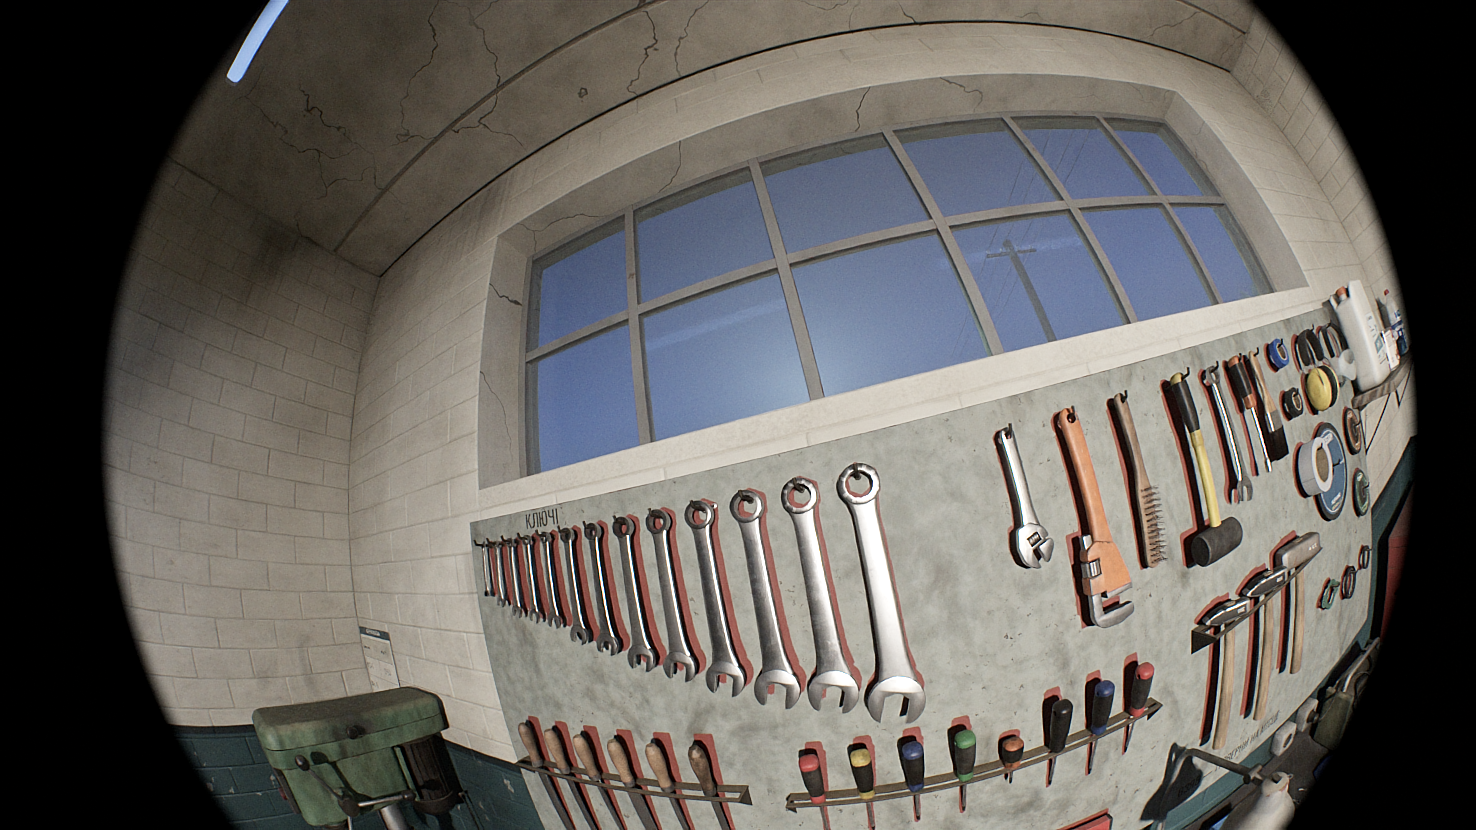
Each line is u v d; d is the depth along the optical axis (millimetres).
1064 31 701
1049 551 481
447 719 782
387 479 1005
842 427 671
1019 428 563
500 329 1044
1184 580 423
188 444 393
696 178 1069
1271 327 404
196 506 401
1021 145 844
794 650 587
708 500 669
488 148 1016
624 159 961
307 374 959
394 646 886
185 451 377
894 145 926
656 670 635
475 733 749
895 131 944
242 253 577
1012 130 848
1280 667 261
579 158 1030
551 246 1177
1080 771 403
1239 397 430
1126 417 482
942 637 535
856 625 572
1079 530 506
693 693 611
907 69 796
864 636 566
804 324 888
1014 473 523
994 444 569
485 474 899
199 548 381
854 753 485
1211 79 489
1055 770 420
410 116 744
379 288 1319
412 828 492
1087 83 682
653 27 787
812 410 689
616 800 596
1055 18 672
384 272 1333
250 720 335
